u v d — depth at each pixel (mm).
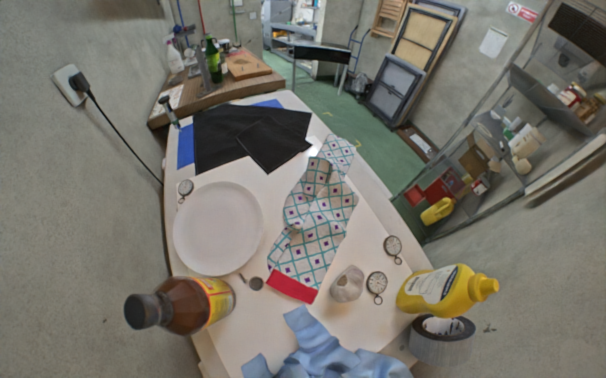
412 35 1206
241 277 258
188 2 872
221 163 398
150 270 281
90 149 181
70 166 126
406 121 2092
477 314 193
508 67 253
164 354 167
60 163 105
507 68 259
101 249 162
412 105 1737
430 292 177
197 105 546
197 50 404
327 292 259
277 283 254
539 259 132
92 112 184
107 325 101
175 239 269
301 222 292
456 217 986
